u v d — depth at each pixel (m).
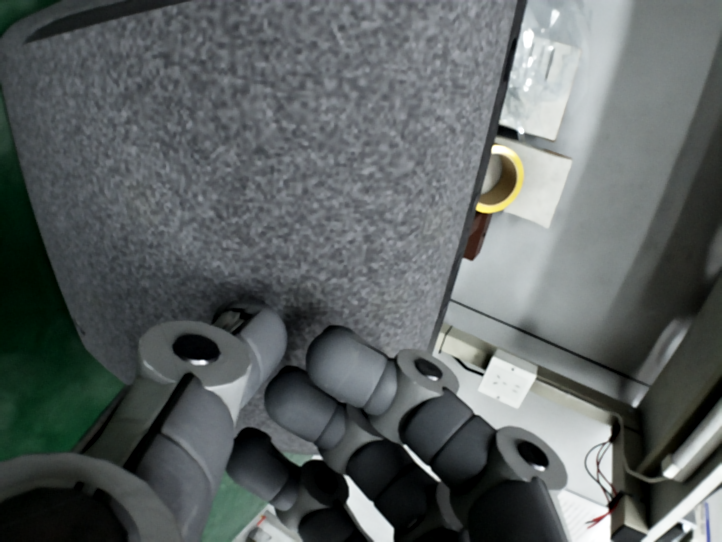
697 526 0.382
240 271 0.098
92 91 0.075
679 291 0.570
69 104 0.079
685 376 0.503
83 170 0.089
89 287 0.117
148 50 0.068
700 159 0.493
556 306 0.697
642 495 0.449
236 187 0.085
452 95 0.084
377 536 1.257
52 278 0.135
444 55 0.077
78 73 0.074
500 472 0.061
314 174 0.085
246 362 0.059
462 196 0.109
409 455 0.085
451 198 0.104
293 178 0.085
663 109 0.500
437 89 0.081
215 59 0.069
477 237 0.636
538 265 0.691
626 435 0.557
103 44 0.069
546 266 0.684
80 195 0.094
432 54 0.076
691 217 0.527
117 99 0.075
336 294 0.105
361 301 0.109
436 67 0.078
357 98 0.077
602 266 0.630
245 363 0.059
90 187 0.091
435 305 0.133
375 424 0.080
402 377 0.076
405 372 0.076
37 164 0.097
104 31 0.067
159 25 0.065
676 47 0.458
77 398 0.163
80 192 0.094
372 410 0.078
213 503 0.322
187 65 0.070
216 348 0.059
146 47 0.068
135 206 0.090
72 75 0.074
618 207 0.586
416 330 0.131
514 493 0.056
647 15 0.462
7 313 0.121
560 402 0.663
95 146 0.083
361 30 0.069
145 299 0.109
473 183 0.112
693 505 0.357
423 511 0.076
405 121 0.083
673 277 0.570
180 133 0.078
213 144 0.079
